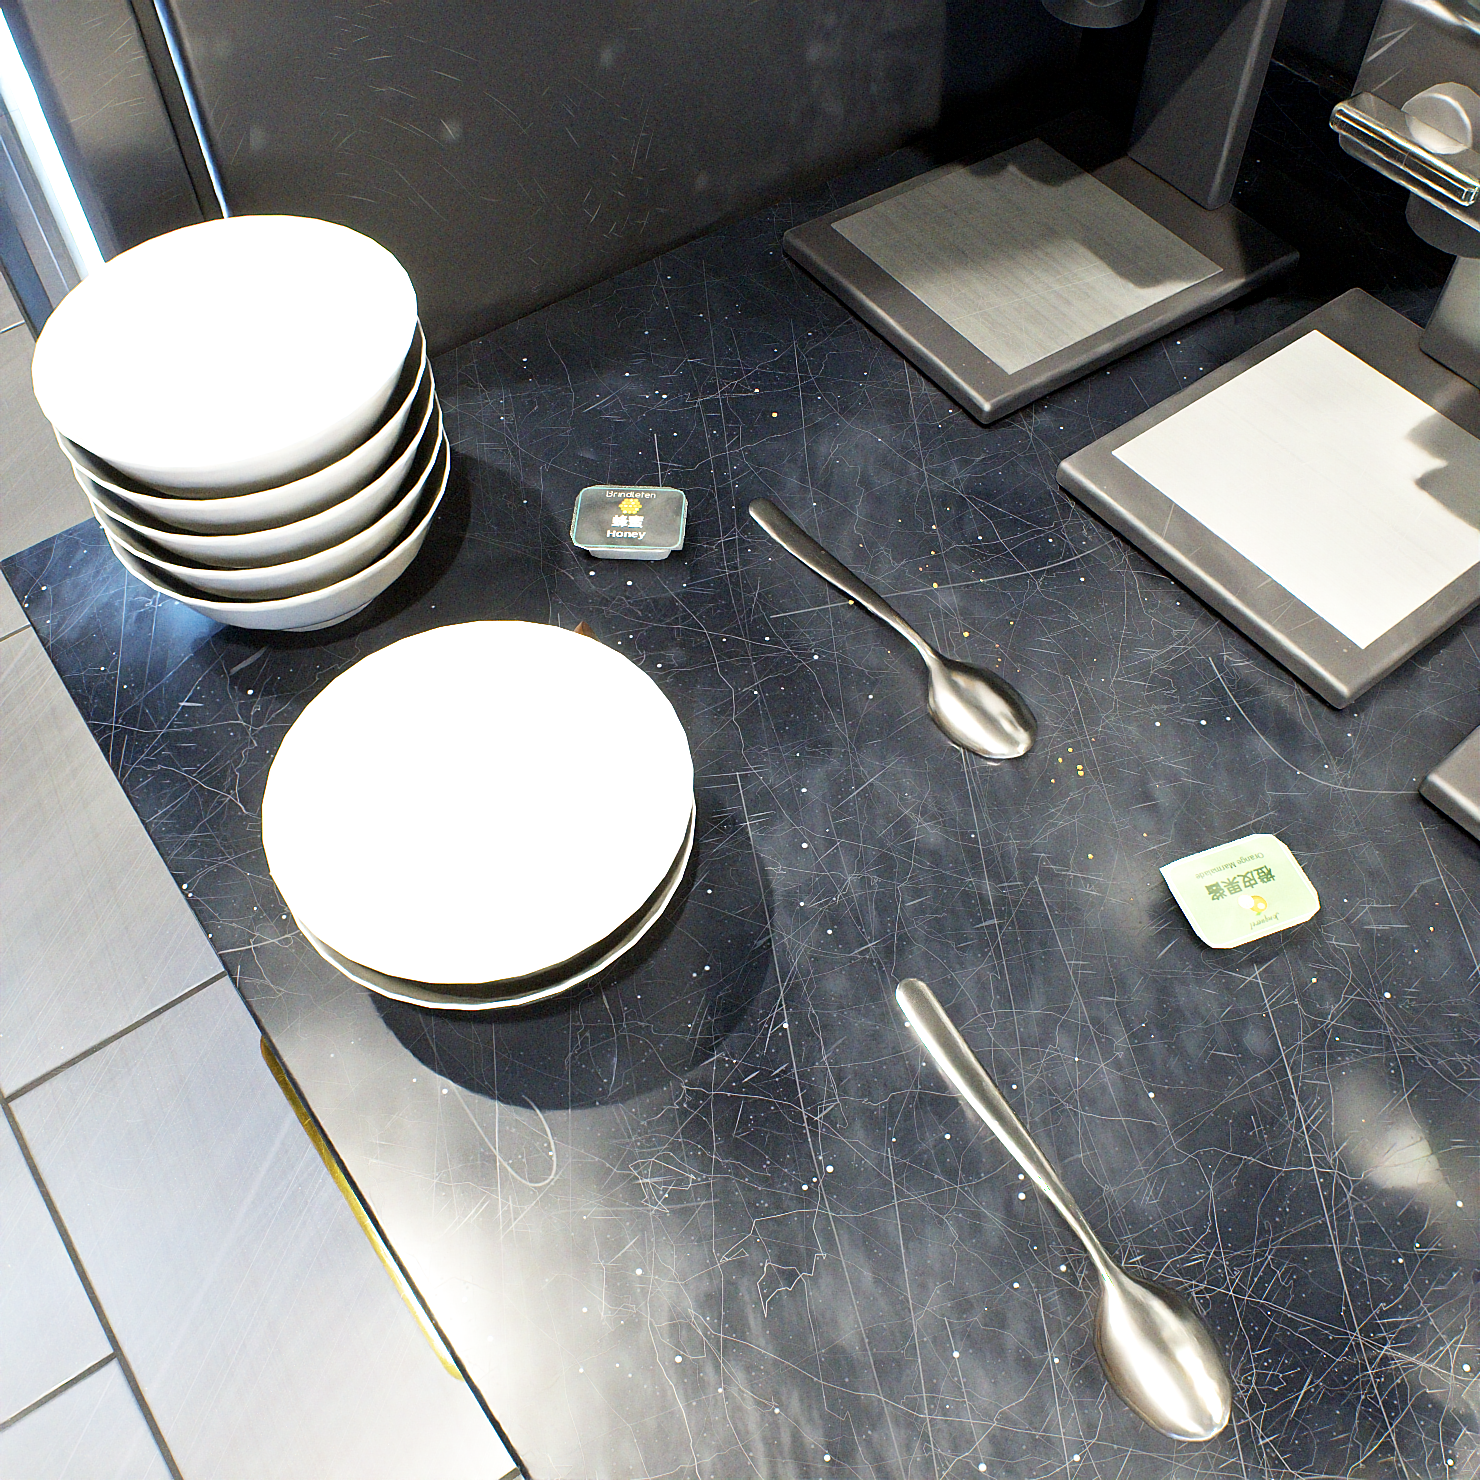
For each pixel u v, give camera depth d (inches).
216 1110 57.62
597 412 28.97
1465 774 22.84
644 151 30.26
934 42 33.13
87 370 22.78
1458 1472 17.62
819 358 29.83
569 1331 18.84
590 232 30.88
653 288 31.23
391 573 24.23
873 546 26.78
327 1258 54.19
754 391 29.27
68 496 77.78
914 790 23.66
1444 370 28.42
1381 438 27.23
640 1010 21.48
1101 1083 20.71
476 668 21.89
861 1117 20.48
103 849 64.74
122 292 23.34
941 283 30.02
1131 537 26.34
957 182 32.10
